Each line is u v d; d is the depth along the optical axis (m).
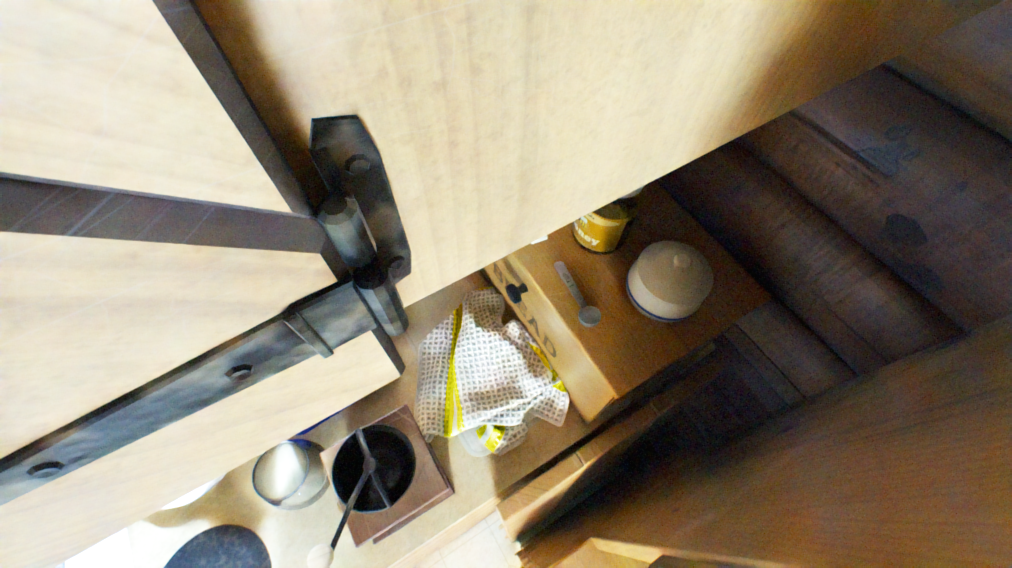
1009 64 0.311
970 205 0.366
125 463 0.109
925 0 0.210
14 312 0.064
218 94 0.056
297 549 0.601
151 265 0.070
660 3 0.118
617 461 1.084
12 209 0.055
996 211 0.355
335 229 0.087
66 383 0.079
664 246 0.513
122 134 0.054
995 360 0.285
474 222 0.152
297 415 0.141
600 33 0.115
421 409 0.676
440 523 0.617
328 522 0.617
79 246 0.061
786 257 0.546
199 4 0.066
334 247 0.094
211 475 0.141
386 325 0.129
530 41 0.105
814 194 0.485
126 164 0.056
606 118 0.146
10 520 0.102
